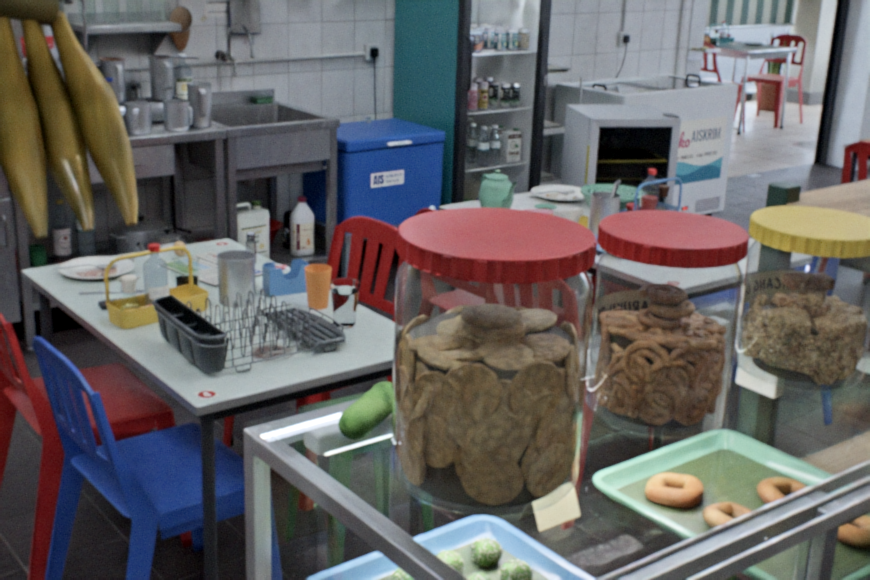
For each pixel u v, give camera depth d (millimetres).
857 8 8714
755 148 9733
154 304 2860
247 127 5116
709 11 11258
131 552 2685
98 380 3465
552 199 4502
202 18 5532
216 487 2847
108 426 2585
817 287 1163
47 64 793
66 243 5266
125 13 5290
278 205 6081
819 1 11817
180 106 4941
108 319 3074
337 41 6025
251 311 2939
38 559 3135
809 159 9350
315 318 3041
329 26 5971
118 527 3489
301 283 3325
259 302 2979
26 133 791
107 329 3002
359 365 2820
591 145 5814
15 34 4657
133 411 3258
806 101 12128
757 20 11737
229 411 2659
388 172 5698
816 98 12168
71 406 2707
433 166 5862
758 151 9606
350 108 6190
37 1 769
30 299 4732
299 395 2770
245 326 2986
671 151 5905
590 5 7051
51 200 5326
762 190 8201
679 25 7586
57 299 3225
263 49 5776
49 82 800
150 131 4917
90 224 819
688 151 7026
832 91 8939
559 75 6574
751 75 10954
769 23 11867
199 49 5566
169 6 5415
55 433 3089
